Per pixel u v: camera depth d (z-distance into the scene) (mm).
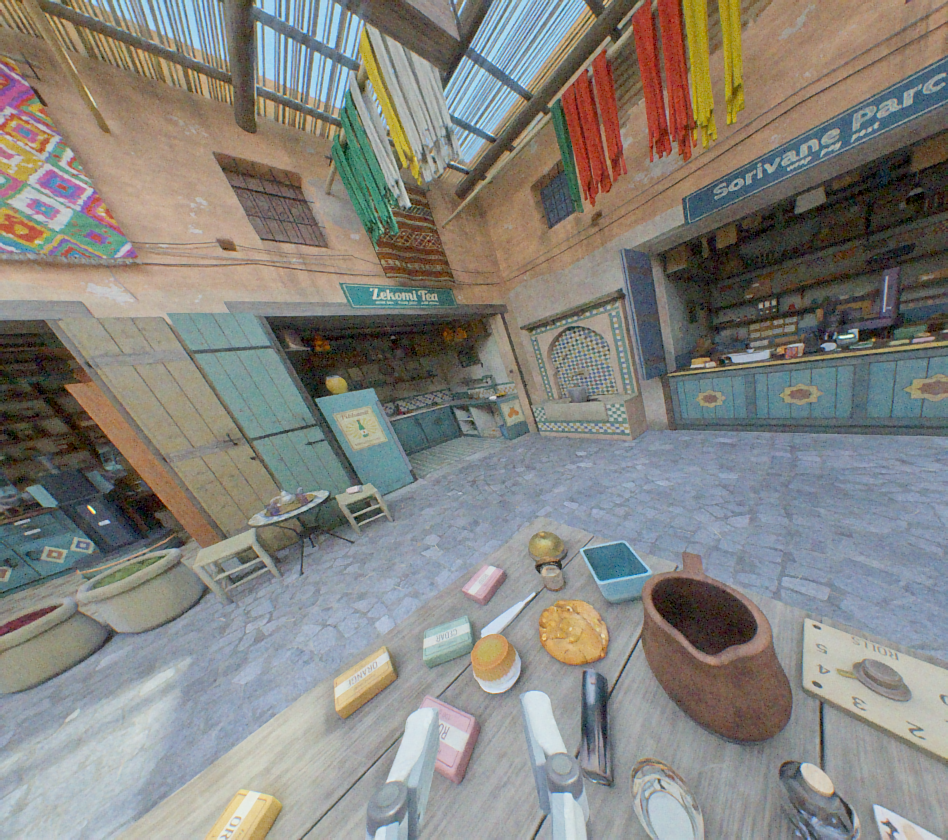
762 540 1264
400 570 1583
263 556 1690
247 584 1759
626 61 2051
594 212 2623
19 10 1378
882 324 2197
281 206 2289
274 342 2129
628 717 307
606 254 2710
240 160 2030
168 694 1107
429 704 341
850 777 239
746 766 257
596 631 393
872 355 1835
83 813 790
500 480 2606
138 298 1706
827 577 1030
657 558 523
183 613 1602
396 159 2528
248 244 2030
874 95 1466
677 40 1389
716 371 2487
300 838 270
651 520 1571
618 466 2377
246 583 1772
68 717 1095
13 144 1397
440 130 1312
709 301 3845
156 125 1750
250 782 319
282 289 2162
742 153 1860
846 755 251
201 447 1834
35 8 1126
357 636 1197
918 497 1328
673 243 2304
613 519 1649
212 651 1278
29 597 2200
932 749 237
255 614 1468
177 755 888
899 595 918
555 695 341
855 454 1811
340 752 329
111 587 1389
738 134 1837
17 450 2595
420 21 696
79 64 1563
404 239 2724
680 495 1755
